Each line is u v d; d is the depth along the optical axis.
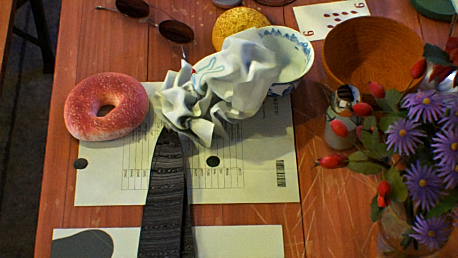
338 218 0.968
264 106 1.057
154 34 1.125
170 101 1.035
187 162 1.009
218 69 1.027
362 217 0.969
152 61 1.098
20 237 1.841
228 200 0.980
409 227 0.845
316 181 0.996
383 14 1.147
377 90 0.806
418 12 1.150
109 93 1.038
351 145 1.018
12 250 1.823
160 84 1.076
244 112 1.002
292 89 1.037
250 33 1.042
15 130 2.001
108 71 1.088
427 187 0.740
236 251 0.942
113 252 0.941
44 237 0.952
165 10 1.149
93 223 0.963
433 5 1.138
